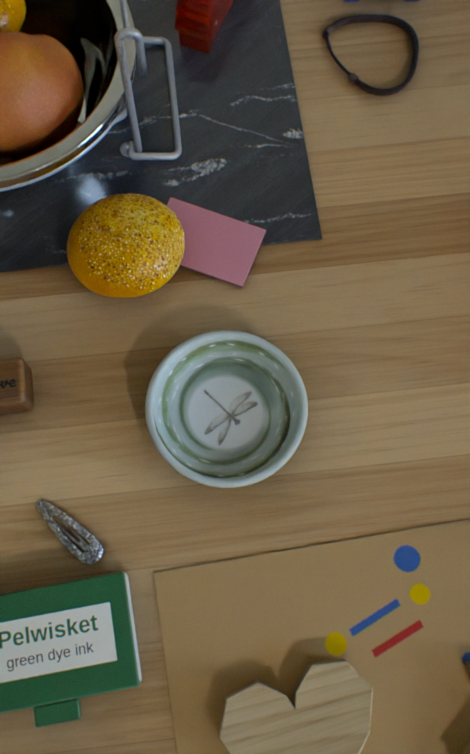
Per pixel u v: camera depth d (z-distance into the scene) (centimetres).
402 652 39.5
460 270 47.1
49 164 42.3
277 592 40.6
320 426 43.8
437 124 50.8
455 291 46.6
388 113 51.1
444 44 53.1
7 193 49.0
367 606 40.3
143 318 46.2
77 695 37.5
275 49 52.8
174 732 38.4
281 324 46.0
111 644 38.2
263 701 37.7
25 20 51.6
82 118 50.8
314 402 44.3
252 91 51.6
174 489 42.6
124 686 37.6
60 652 38.1
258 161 49.7
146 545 41.6
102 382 44.8
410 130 50.7
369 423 43.8
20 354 45.4
